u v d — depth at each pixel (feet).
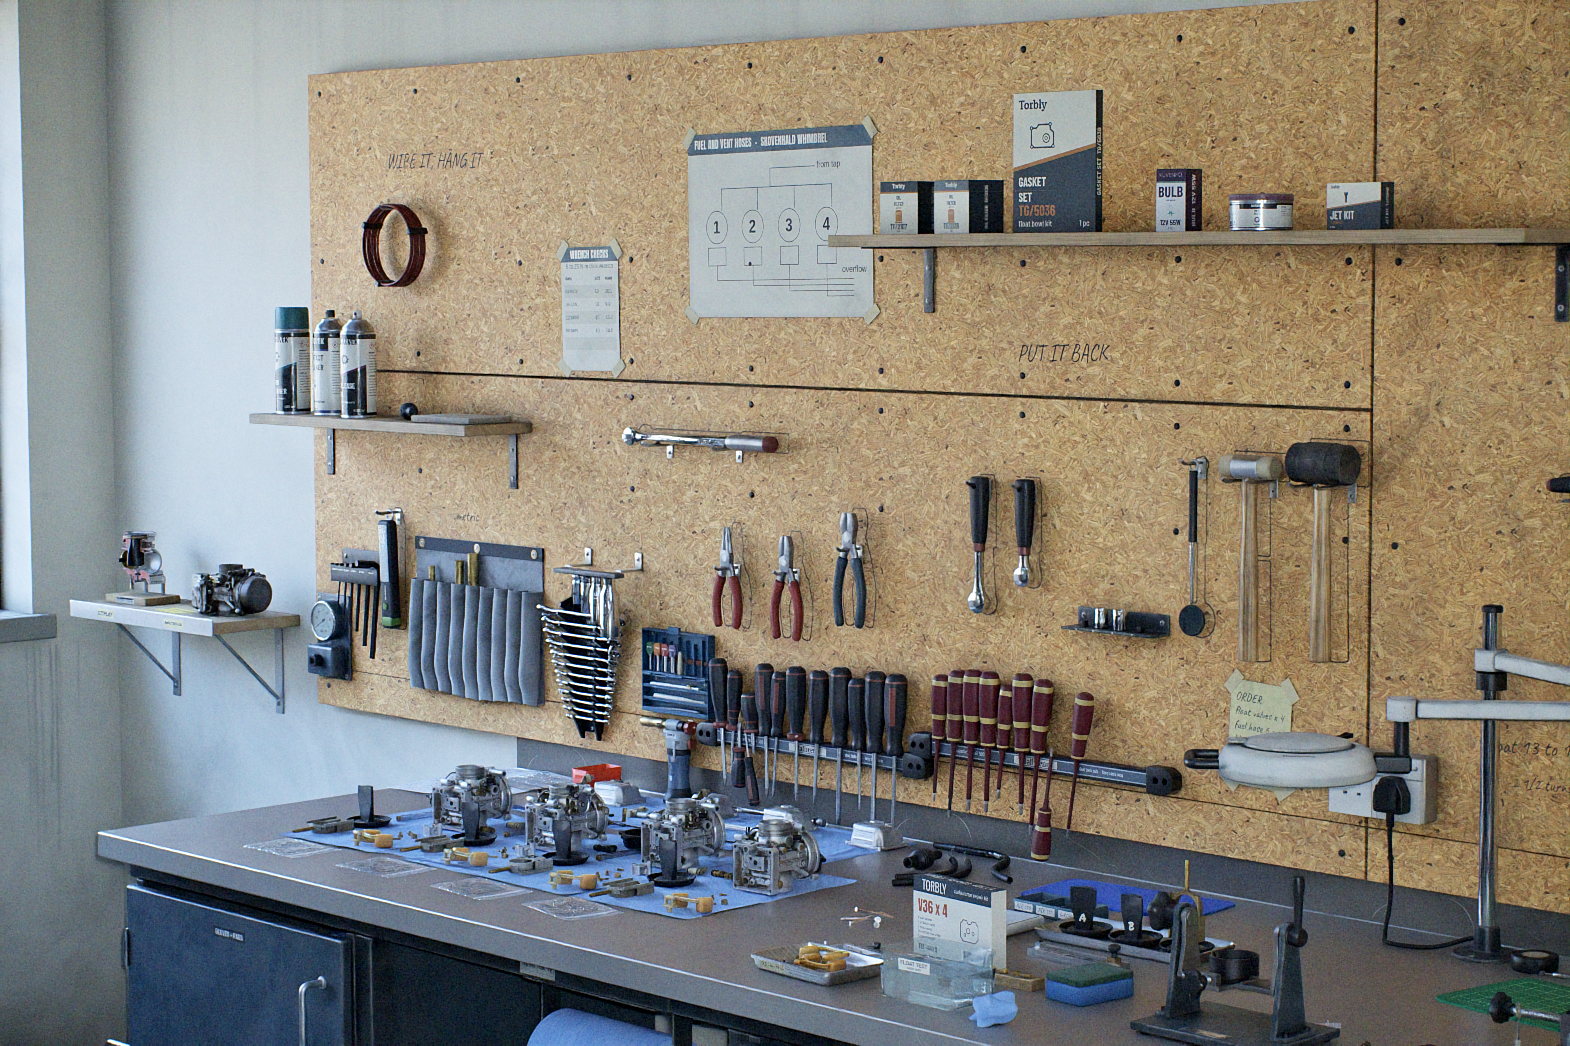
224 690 20.486
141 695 21.204
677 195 16.878
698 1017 13.292
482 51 18.173
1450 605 13.510
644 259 17.101
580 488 17.606
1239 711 14.359
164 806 21.085
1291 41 13.925
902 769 15.836
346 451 19.166
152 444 20.916
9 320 20.873
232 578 19.628
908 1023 12.168
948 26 15.551
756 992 12.747
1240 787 14.389
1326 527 13.778
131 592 20.669
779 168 16.295
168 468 20.796
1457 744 13.529
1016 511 15.132
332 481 19.289
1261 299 14.131
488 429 17.657
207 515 20.501
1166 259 14.507
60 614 21.044
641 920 14.069
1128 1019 12.220
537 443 17.852
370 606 19.088
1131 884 14.835
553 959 13.669
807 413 16.267
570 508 17.679
